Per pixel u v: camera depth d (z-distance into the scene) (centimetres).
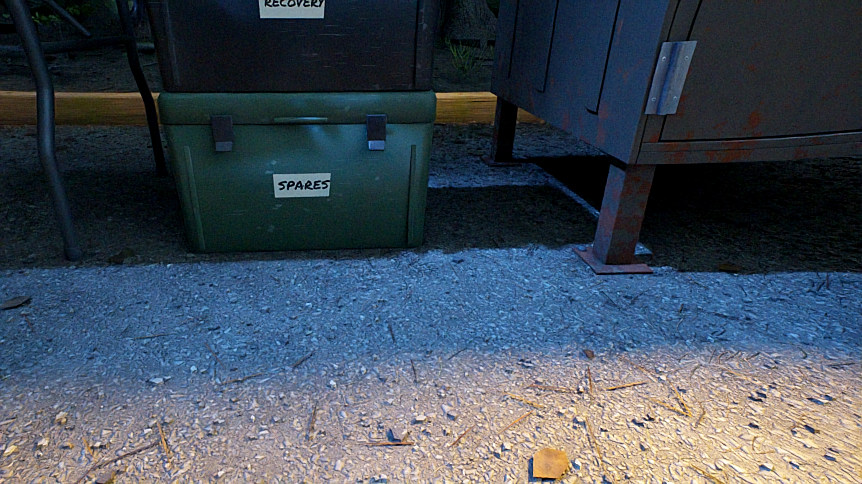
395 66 82.3
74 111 196.2
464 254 93.7
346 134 85.5
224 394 59.8
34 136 178.8
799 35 72.4
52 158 84.6
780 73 74.3
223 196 89.4
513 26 125.9
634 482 49.2
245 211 90.9
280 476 49.4
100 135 182.3
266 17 77.5
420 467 50.4
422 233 96.1
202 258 92.3
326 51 80.5
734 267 88.9
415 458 51.3
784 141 78.4
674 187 129.1
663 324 73.3
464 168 145.2
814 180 131.5
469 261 91.1
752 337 71.0
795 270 88.5
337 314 75.1
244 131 84.4
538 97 112.2
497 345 68.4
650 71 72.8
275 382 61.6
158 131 133.0
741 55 72.8
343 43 80.2
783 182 131.4
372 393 59.8
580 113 93.1
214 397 59.4
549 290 81.8
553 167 145.1
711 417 57.2
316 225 92.9
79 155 156.4
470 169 144.3
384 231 94.3
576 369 64.0
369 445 52.8
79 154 158.5
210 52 79.4
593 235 101.8
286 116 83.4
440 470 50.0
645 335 70.8
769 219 108.3
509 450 52.2
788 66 74.0
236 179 88.1
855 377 65.4
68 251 90.8
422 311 75.9
